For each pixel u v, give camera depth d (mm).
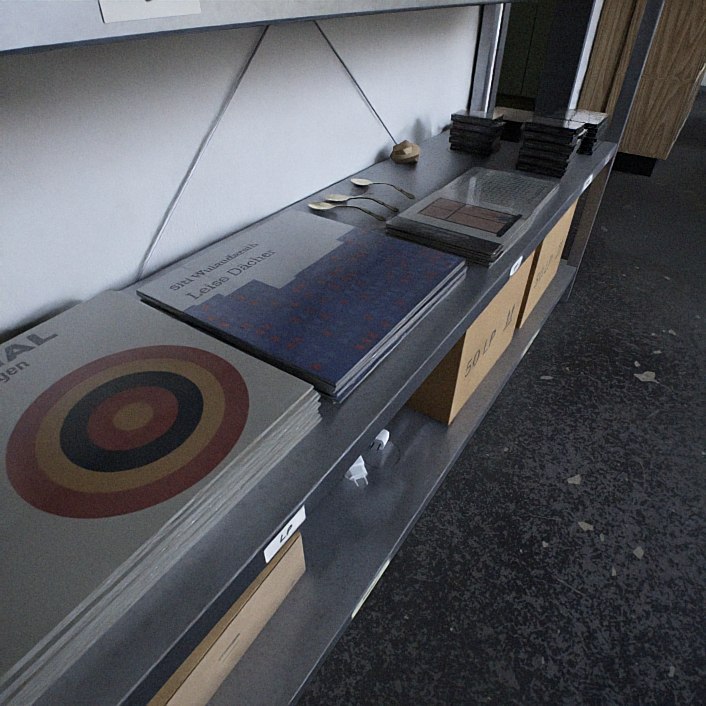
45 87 499
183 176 685
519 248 752
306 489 404
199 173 706
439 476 859
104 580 299
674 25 2125
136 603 330
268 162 815
